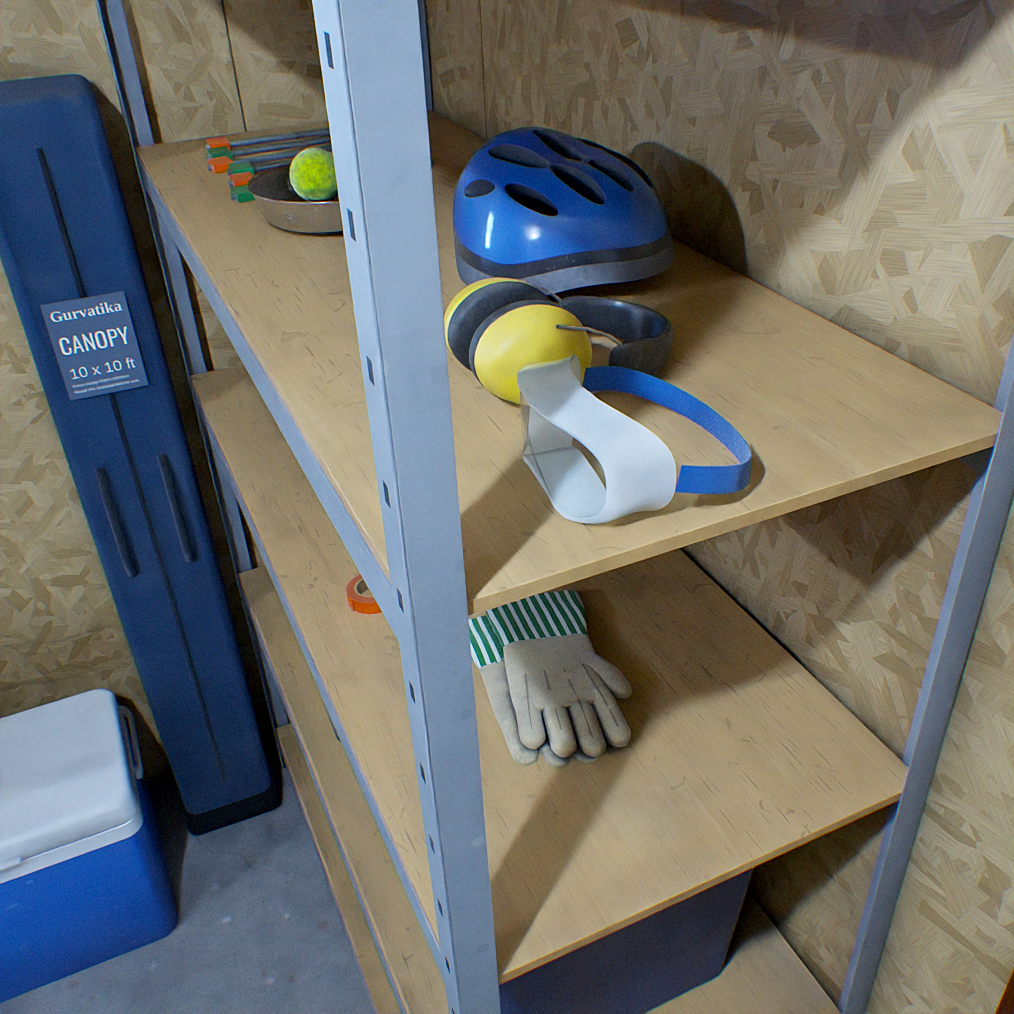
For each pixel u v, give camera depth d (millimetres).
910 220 813
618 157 990
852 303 901
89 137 1409
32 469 1817
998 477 768
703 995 1270
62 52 1519
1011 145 710
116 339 1558
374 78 426
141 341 1584
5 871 1718
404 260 472
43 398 1763
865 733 1032
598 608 1215
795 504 688
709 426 758
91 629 2032
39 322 1510
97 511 1699
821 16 843
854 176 857
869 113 823
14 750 1868
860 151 843
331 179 1215
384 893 1411
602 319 896
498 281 817
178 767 2053
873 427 759
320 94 1708
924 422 762
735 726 1047
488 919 771
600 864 912
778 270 984
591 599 1230
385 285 475
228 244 1169
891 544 939
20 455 1795
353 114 430
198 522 1786
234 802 2157
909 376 827
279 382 861
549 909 876
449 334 813
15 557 1887
